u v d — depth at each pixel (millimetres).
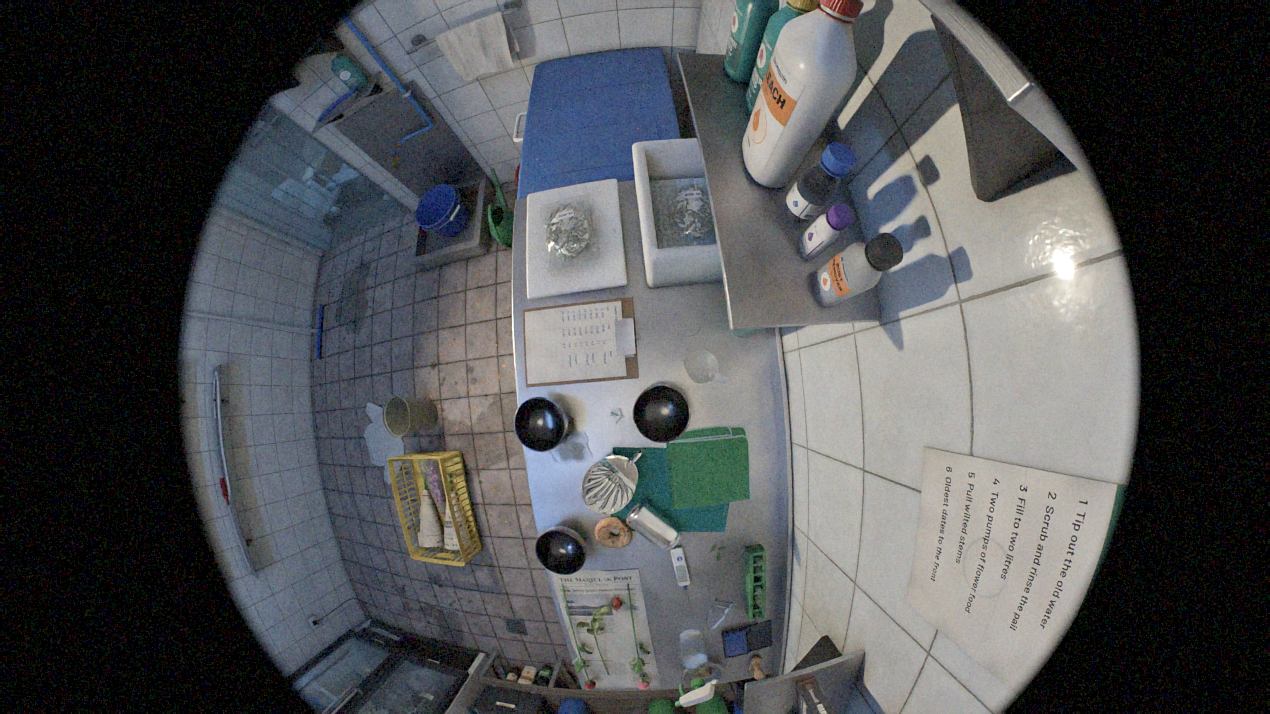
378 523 1561
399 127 910
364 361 1598
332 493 1559
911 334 296
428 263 1545
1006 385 170
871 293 348
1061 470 107
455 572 1559
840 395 473
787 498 688
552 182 820
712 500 732
